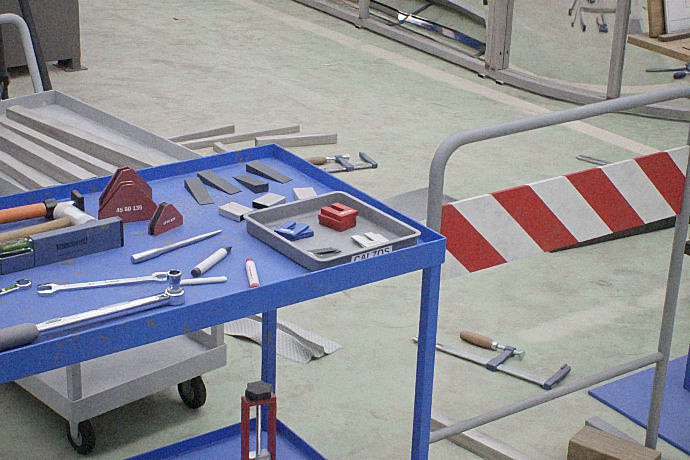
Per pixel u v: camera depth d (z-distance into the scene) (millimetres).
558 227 2823
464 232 2668
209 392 3558
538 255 4437
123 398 3226
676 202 3021
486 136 2600
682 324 4015
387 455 3311
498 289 4191
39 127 3480
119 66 6221
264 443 3066
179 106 5720
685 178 3012
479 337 3832
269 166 2832
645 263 4408
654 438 3272
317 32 6882
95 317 2142
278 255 2423
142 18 7016
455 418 3481
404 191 4917
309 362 3725
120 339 2109
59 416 3423
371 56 6515
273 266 2380
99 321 2153
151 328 2136
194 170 2780
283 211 2551
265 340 3021
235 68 6255
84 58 6319
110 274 2327
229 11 7210
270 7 7319
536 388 3637
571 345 3869
